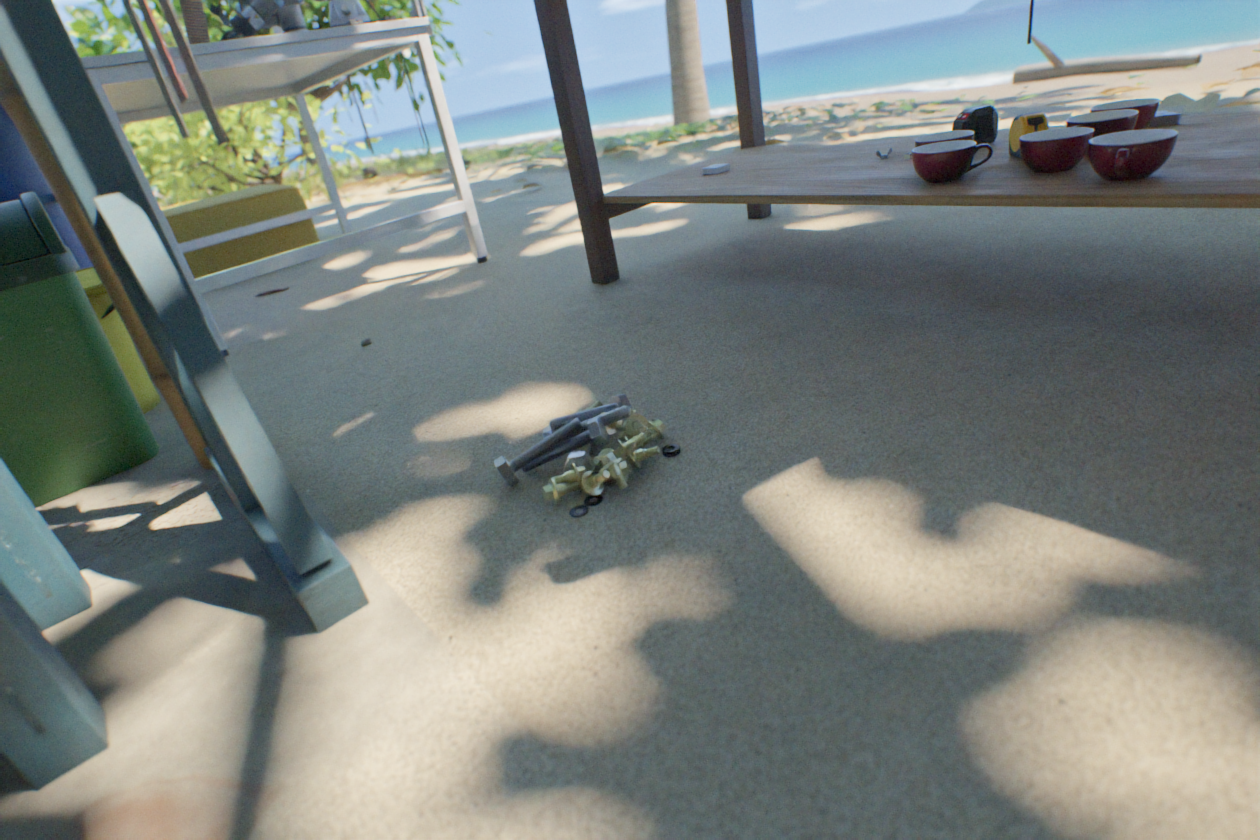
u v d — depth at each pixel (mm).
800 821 448
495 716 573
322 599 704
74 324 1113
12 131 1820
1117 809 417
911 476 767
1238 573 559
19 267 1040
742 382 1072
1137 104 1177
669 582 686
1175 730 453
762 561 688
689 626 626
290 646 702
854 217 1891
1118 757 445
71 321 1109
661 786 489
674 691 563
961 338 1065
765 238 1862
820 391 995
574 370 1251
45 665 574
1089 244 1342
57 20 642
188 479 1135
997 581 603
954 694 510
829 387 1001
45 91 649
